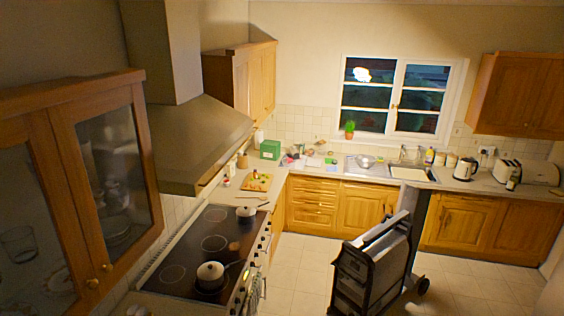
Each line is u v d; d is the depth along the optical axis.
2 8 0.998
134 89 1.187
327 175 3.274
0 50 1.005
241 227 2.368
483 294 2.982
